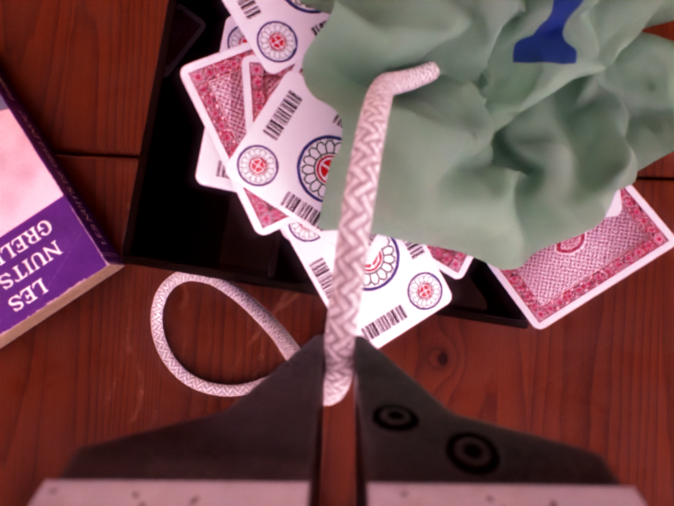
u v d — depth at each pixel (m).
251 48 0.199
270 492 0.067
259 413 0.089
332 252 0.209
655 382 0.311
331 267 0.209
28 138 0.313
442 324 0.319
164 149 0.222
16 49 0.340
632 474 0.309
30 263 0.309
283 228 0.204
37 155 0.312
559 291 0.231
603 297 0.315
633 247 0.225
